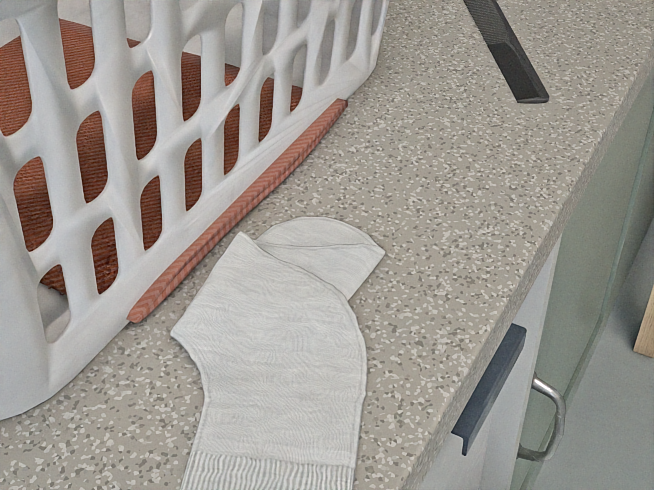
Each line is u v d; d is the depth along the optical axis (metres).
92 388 0.469
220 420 0.449
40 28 0.333
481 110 0.654
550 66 0.697
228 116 0.632
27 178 0.585
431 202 0.577
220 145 0.509
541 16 0.758
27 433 0.449
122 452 0.439
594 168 0.644
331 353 0.479
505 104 0.659
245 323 0.493
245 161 0.549
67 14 0.766
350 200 0.580
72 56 0.700
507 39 0.725
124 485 0.425
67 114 0.370
